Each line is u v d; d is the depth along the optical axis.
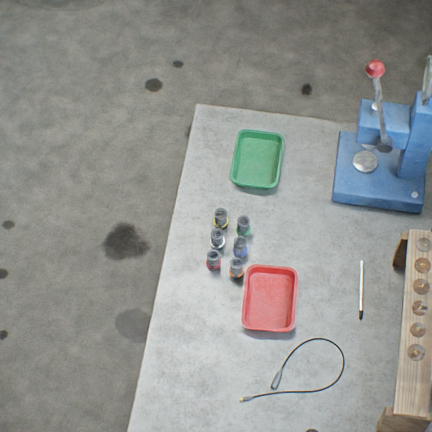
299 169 2.280
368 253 2.168
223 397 2.016
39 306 3.108
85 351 3.029
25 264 3.182
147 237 3.219
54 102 3.499
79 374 2.992
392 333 2.073
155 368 2.051
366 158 2.217
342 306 2.108
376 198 2.183
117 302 3.108
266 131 2.298
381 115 1.937
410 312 1.926
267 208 2.231
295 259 2.166
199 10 3.693
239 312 2.108
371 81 3.506
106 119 3.454
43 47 3.628
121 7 3.713
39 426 2.912
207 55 3.583
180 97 3.492
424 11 3.669
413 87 3.490
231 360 2.055
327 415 1.989
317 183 2.260
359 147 2.246
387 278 2.137
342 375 2.031
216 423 1.988
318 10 3.679
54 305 3.108
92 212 3.271
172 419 1.995
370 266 2.152
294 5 3.694
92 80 3.542
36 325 3.076
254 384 2.028
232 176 2.240
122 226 3.241
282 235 2.196
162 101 3.485
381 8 3.679
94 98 3.502
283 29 3.635
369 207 2.225
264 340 2.075
